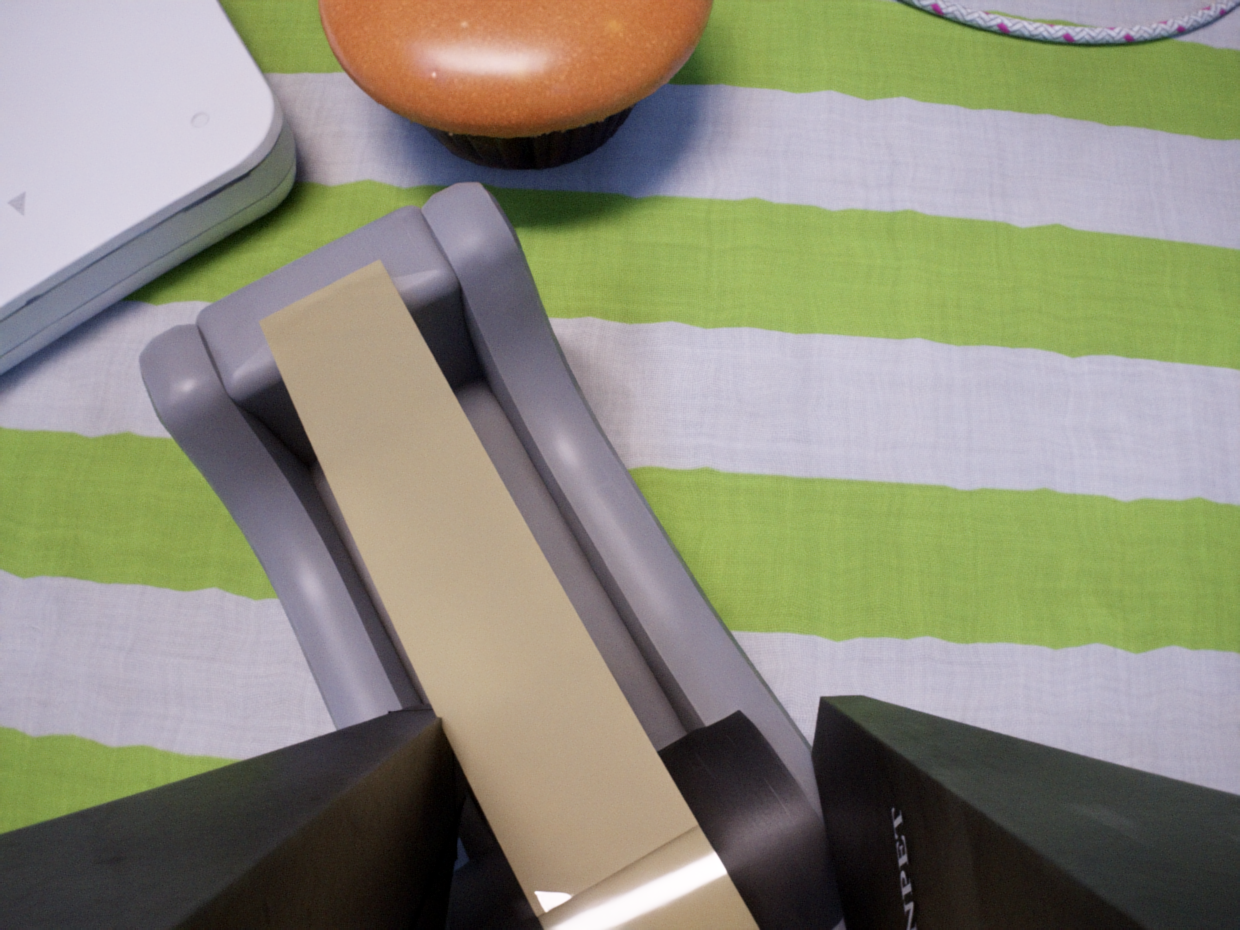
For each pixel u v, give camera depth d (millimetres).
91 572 176
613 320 192
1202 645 173
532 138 184
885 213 200
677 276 195
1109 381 189
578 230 198
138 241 179
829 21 216
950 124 207
